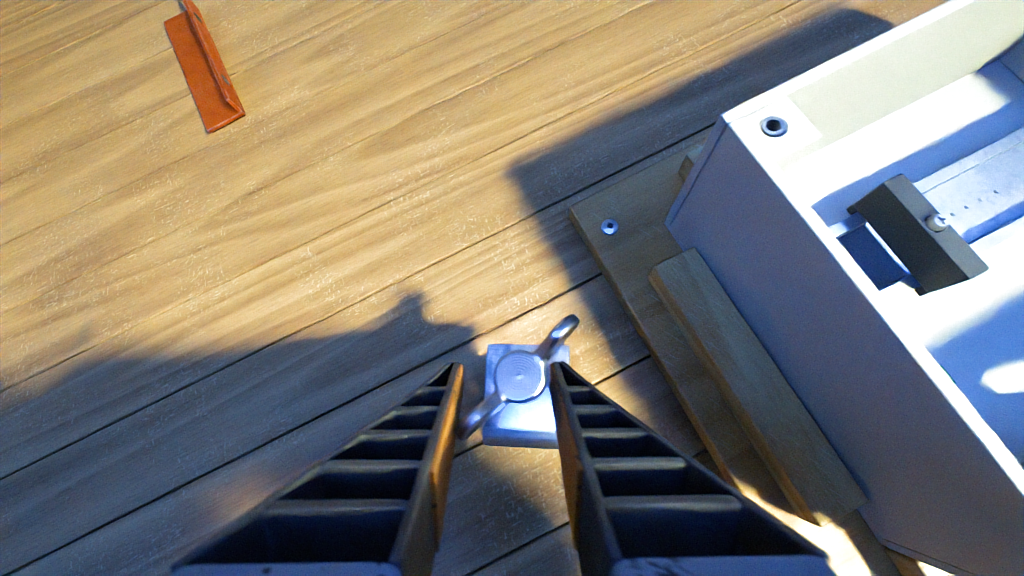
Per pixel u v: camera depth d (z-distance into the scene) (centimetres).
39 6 31.4
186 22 28.7
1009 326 17.3
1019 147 17.9
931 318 17.7
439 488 9.3
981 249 16.3
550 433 14.6
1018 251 18.0
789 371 16.2
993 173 17.8
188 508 20.2
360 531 7.7
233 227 24.3
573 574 17.8
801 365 15.3
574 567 17.9
